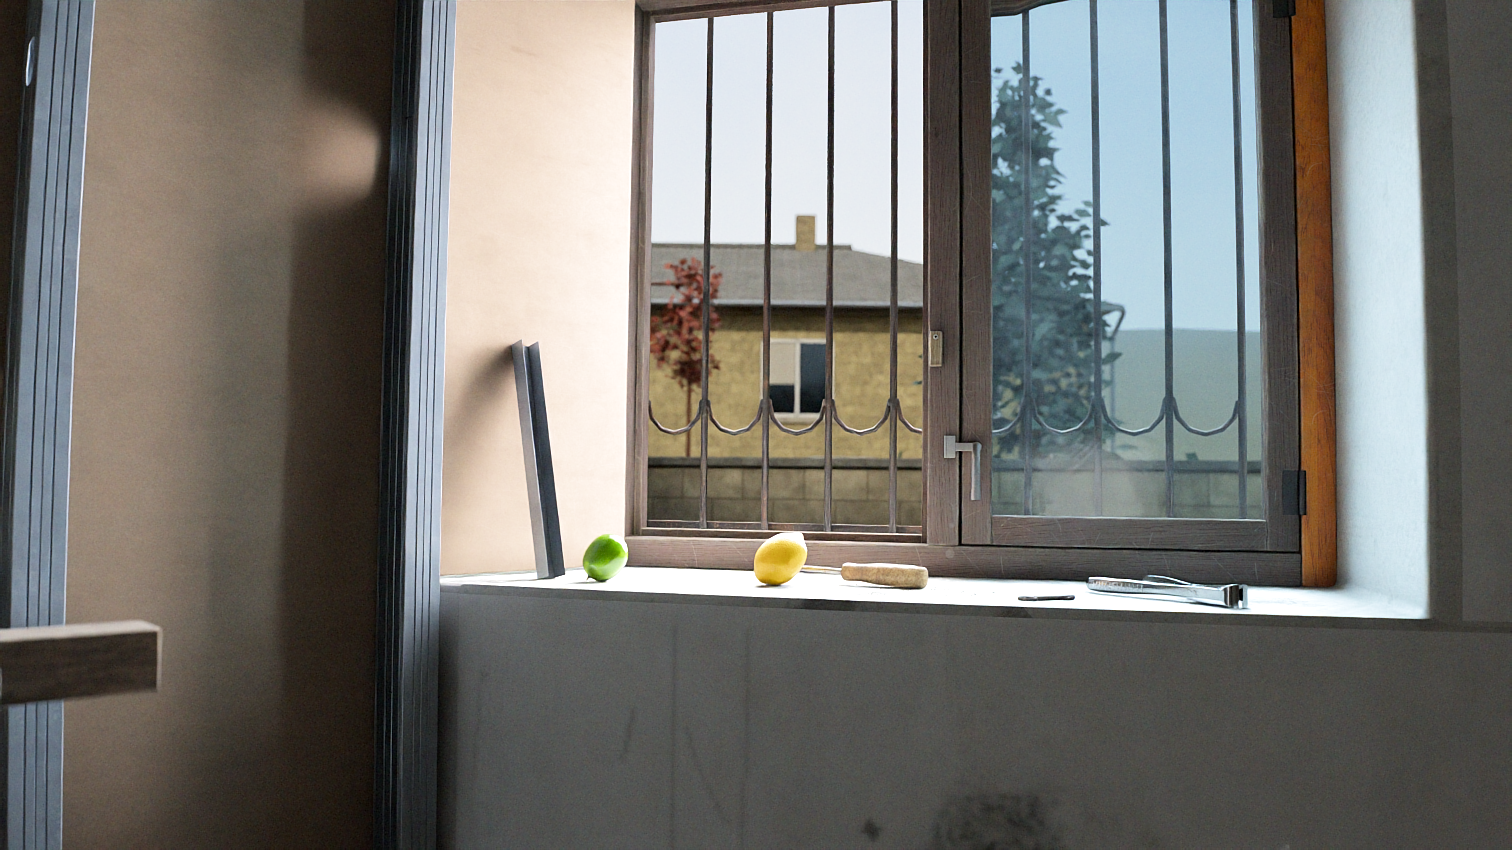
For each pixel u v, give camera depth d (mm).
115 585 1123
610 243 1619
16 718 990
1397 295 1171
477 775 1325
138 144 1147
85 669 630
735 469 6648
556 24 1554
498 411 1472
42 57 1016
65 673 622
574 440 1563
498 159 1480
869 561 1553
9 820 982
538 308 1523
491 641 1328
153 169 1158
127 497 1134
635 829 1271
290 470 1263
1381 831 1074
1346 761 1085
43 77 1017
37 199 1013
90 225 1112
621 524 1622
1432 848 1061
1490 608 1058
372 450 1339
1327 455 1408
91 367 1111
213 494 1199
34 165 1011
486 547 1454
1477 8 1085
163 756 1152
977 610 1189
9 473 1014
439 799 1343
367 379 1336
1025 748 1166
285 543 1257
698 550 1617
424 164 1316
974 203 1541
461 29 1441
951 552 1525
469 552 1435
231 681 1207
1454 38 1089
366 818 1319
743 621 1250
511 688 1318
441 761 1344
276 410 1253
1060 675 1160
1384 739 1077
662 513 6752
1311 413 1416
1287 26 1445
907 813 1194
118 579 1125
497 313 1474
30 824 995
